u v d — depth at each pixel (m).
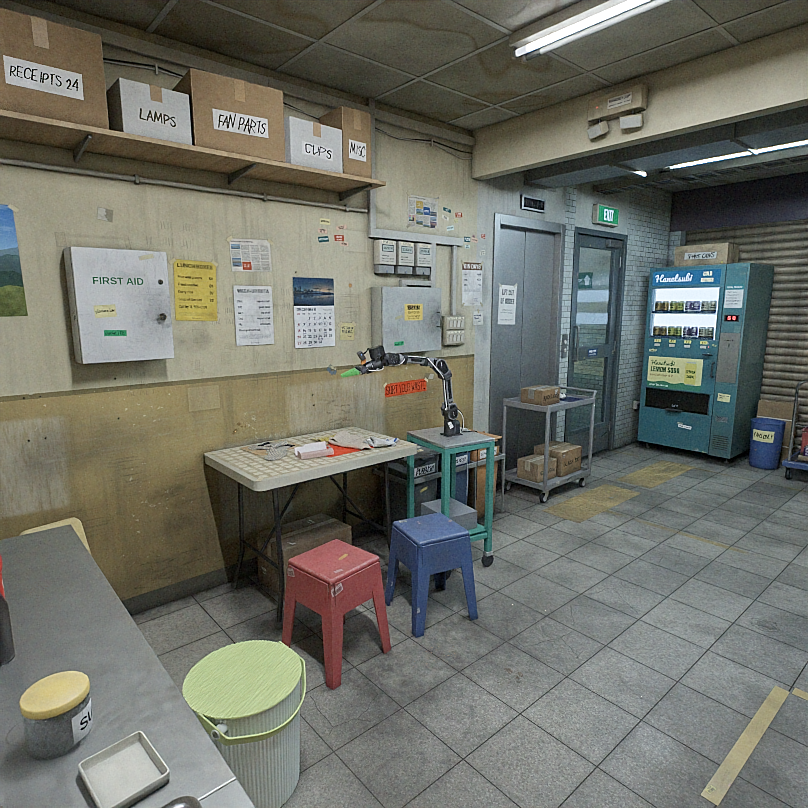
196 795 0.671
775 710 1.954
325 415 3.145
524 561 3.098
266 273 2.793
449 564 2.441
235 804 0.659
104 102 1.994
